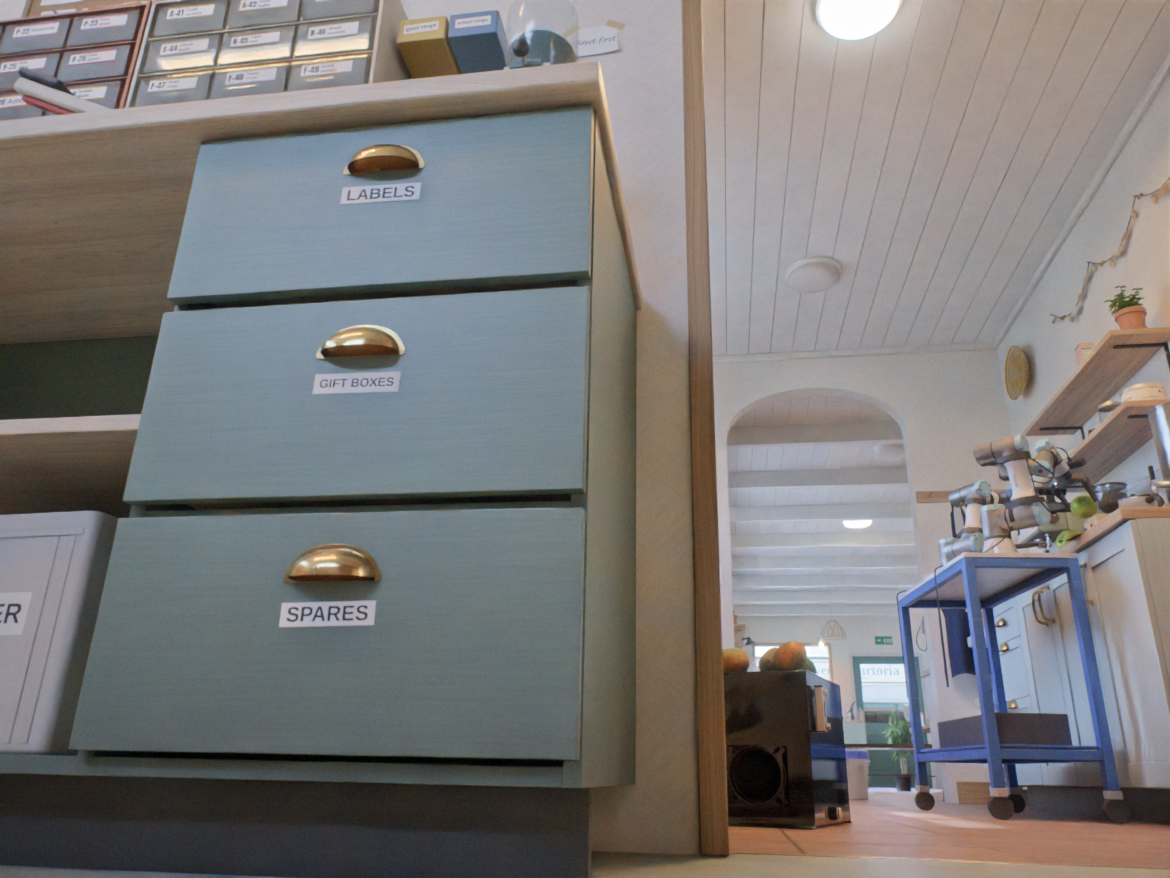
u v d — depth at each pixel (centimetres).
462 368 94.7
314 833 86.6
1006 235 438.9
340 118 109.2
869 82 344.7
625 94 170.7
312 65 162.8
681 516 138.8
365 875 84.5
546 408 91.5
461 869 83.3
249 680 85.9
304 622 87.1
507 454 90.3
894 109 358.2
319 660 85.5
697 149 162.0
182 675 87.2
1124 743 272.5
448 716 81.7
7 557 105.4
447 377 94.6
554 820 83.6
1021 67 335.8
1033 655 351.4
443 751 80.6
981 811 340.2
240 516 92.5
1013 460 301.7
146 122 111.1
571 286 98.5
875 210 421.9
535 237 99.3
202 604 89.6
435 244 101.1
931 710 536.6
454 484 90.0
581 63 103.5
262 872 86.0
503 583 85.5
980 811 339.9
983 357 545.0
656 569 136.4
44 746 95.8
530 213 100.6
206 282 104.3
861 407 706.9
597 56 175.2
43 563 103.9
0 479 121.3
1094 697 272.1
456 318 97.1
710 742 125.1
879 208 420.4
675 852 121.8
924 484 522.6
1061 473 321.1
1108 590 281.0
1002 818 261.8
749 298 501.9
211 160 111.1
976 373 542.0
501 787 85.4
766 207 421.6
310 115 108.8
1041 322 470.3
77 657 100.5
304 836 86.6
